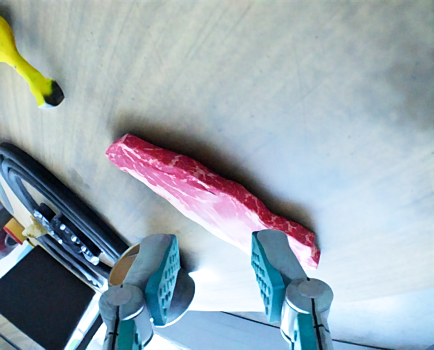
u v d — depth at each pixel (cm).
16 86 16.6
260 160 11.4
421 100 6.6
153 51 9.8
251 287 21.0
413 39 5.6
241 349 232.6
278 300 6.5
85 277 66.7
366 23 6.0
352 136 8.7
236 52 8.5
